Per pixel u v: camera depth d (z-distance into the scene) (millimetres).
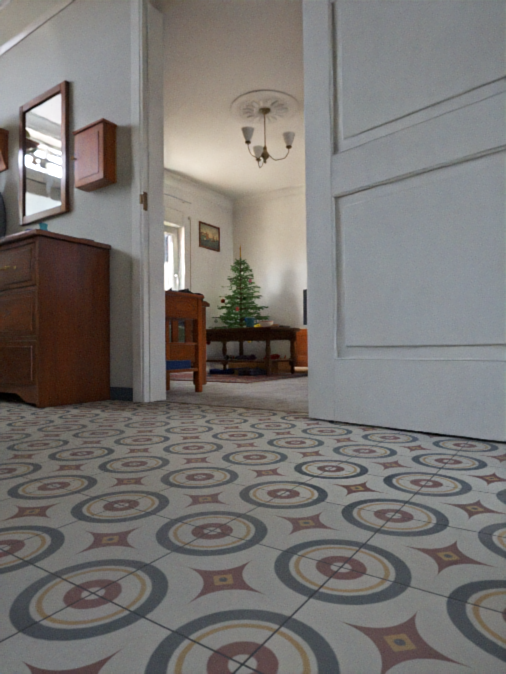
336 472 953
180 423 1612
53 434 1428
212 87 4296
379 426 1502
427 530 646
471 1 1275
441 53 1333
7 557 577
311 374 1653
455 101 1311
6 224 3075
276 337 4289
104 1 2501
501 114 1214
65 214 2687
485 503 755
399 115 1425
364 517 699
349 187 1546
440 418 1322
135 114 2333
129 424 1604
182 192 6699
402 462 1029
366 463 1024
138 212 2312
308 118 1672
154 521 693
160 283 2383
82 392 2274
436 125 1337
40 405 2091
